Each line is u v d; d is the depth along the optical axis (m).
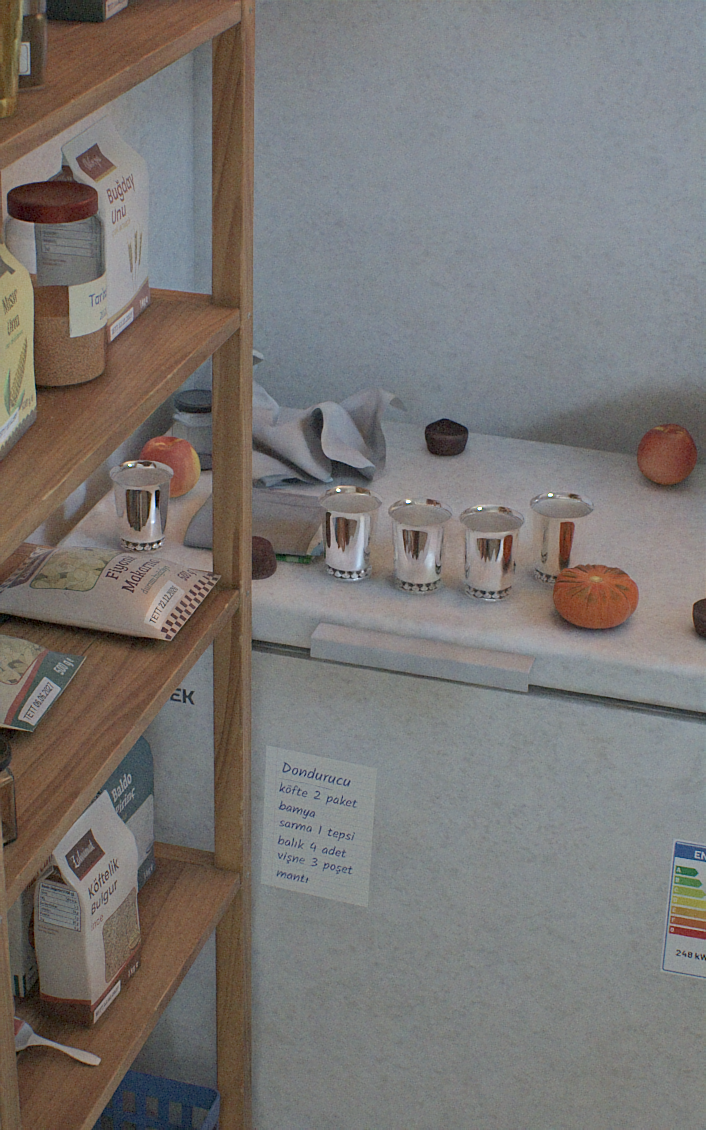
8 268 1.913
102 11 2.030
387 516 2.689
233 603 2.380
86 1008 2.269
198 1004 2.746
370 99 2.874
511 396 2.981
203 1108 2.673
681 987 2.537
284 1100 2.768
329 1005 2.689
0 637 2.184
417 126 2.871
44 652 2.191
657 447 2.753
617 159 2.813
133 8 2.095
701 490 2.780
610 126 2.798
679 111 2.766
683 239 2.829
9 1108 1.942
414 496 2.742
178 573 2.346
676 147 2.785
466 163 2.872
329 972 2.669
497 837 2.528
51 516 2.682
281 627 2.496
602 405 2.949
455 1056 2.666
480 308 2.944
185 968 2.391
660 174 2.804
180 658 2.254
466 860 2.552
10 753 1.917
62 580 2.308
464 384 2.993
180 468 2.683
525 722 2.460
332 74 2.876
